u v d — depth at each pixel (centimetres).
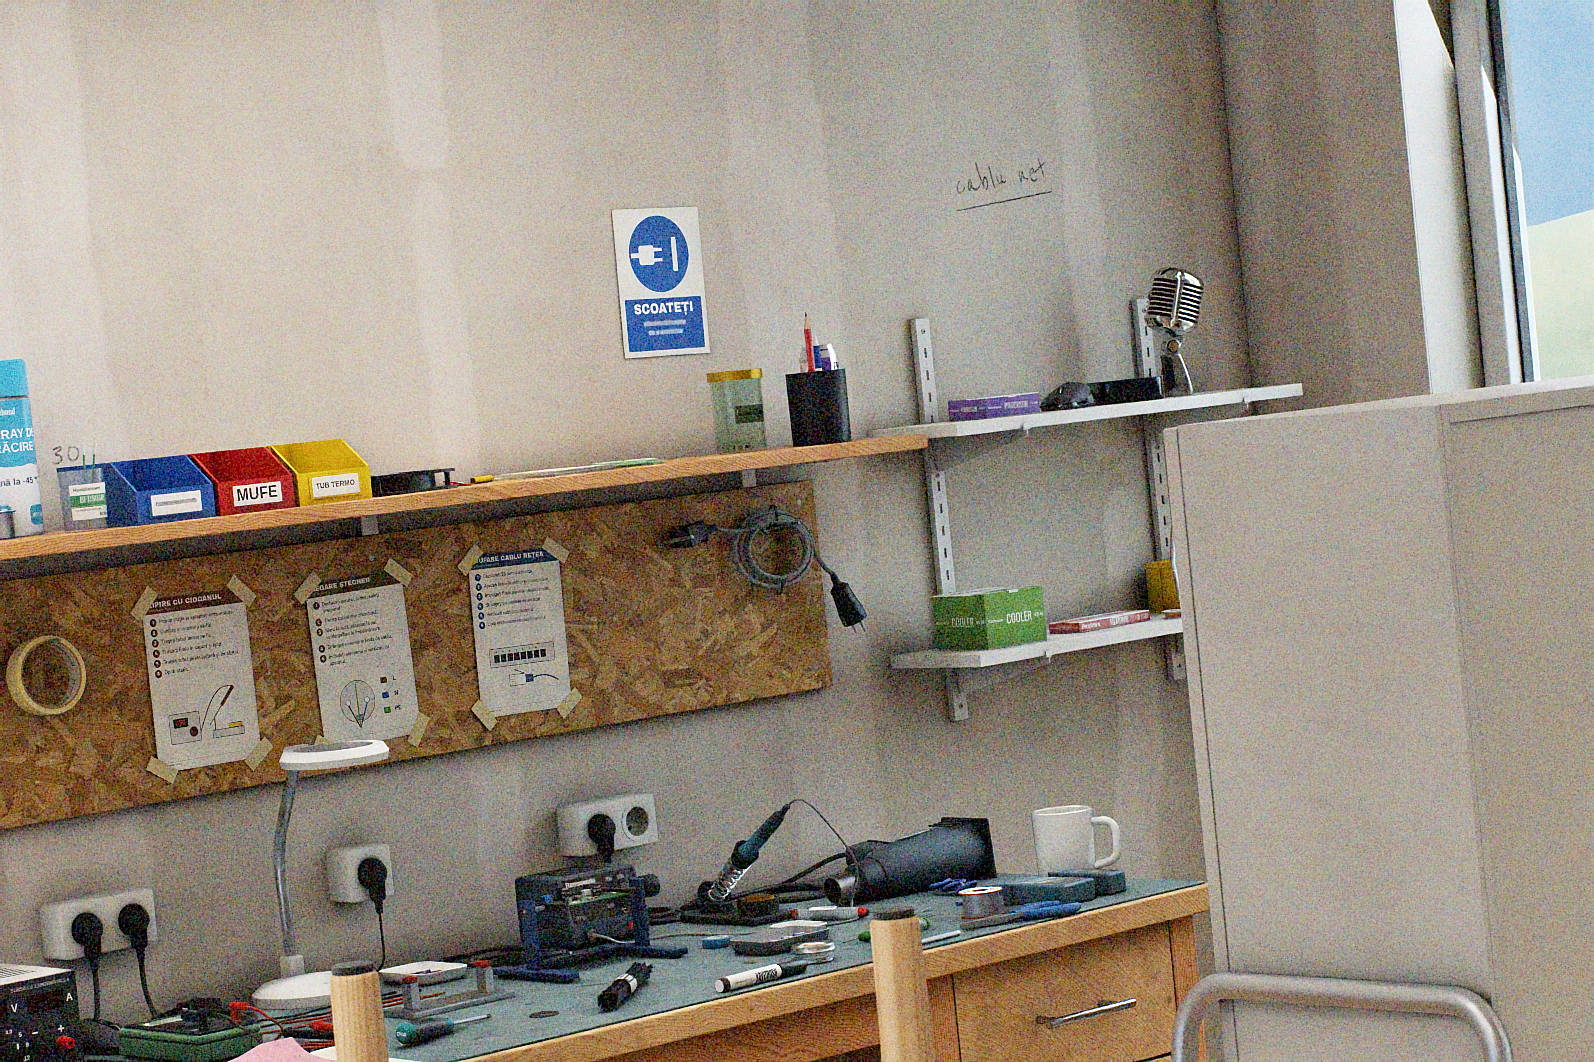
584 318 522.0
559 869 505.8
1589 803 324.4
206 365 482.6
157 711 473.6
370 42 500.7
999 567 571.1
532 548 512.3
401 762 499.8
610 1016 440.7
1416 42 583.3
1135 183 593.0
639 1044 437.5
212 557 479.8
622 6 528.2
